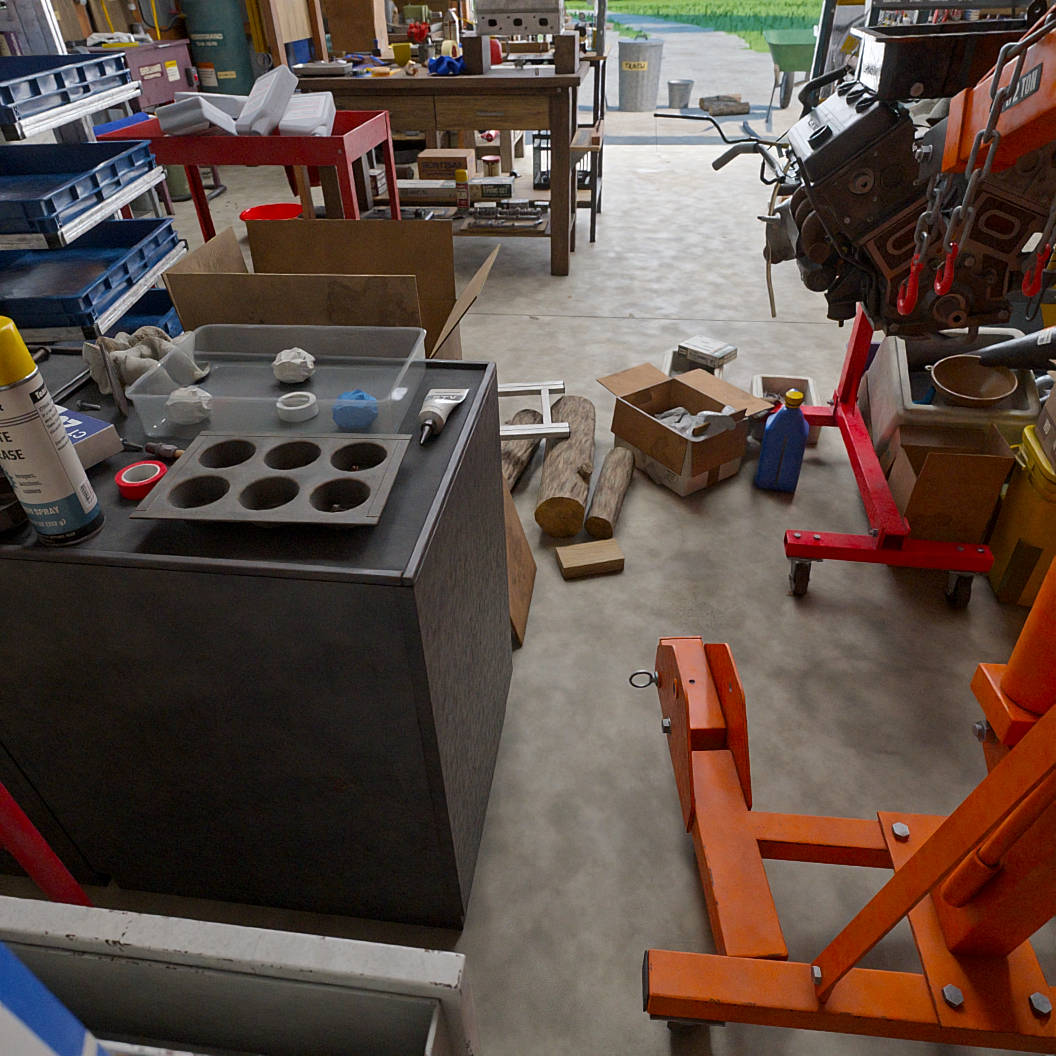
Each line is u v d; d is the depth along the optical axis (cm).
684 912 122.4
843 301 160.9
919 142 137.3
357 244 147.4
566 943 118.9
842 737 149.1
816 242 154.8
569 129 332.6
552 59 346.1
